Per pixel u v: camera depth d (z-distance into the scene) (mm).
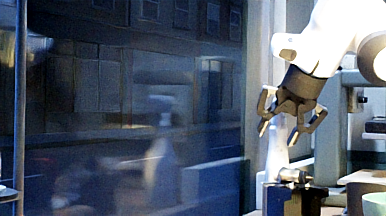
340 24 1234
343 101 1973
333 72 1297
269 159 1671
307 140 2308
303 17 2234
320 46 1260
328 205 1866
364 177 1894
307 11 2276
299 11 2191
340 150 1954
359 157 2286
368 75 1198
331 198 1858
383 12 1248
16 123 826
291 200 1512
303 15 2234
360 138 2287
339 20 1231
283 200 1445
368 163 2276
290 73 1318
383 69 1174
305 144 2287
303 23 2236
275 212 1469
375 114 2267
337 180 1950
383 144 2257
